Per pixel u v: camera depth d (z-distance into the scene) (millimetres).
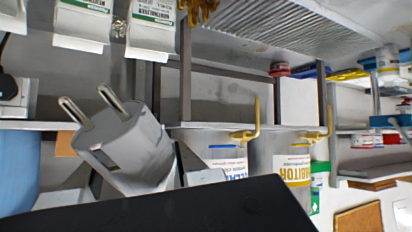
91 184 108
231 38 712
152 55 508
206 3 446
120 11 554
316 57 800
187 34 585
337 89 1385
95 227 73
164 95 824
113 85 741
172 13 487
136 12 454
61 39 422
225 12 509
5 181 440
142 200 83
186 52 579
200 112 893
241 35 635
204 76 916
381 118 854
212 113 920
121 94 750
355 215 1364
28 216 76
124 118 101
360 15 556
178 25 629
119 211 79
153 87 756
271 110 1089
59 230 72
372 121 882
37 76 636
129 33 486
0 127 420
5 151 442
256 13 516
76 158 670
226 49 802
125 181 105
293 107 1168
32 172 483
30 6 525
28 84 437
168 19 482
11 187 446
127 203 82
